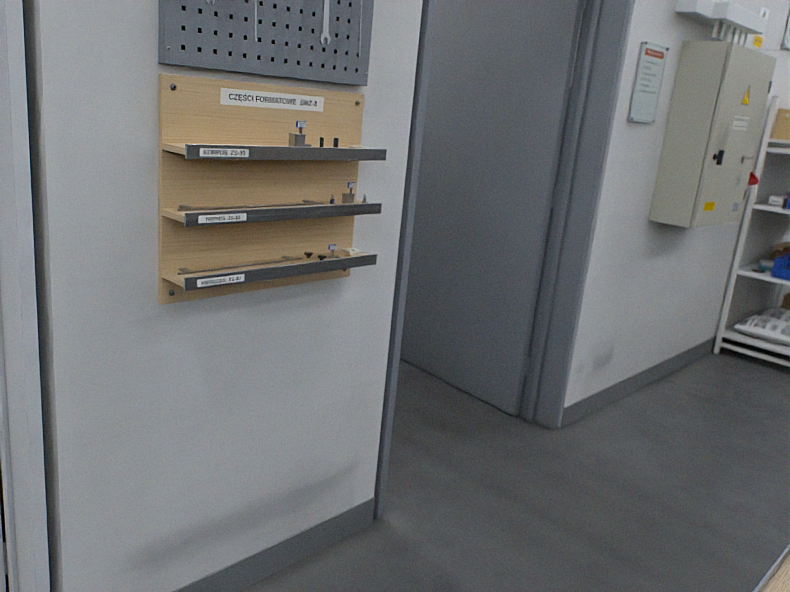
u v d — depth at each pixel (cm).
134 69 141.6
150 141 147.9
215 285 154.8
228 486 188.5
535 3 297.6
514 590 212.2
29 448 146.2
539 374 322.9
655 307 372.8
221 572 194.0
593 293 315.8
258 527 200.7
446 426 316.3
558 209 305.6
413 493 259.5
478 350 345.0
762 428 347.2
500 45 314.3
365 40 179.5
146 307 157.2
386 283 213.3
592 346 329.3
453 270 352.4
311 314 194.2
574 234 301.8
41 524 152.5
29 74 134.0
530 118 306.0
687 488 282.3
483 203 332.2
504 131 317.8
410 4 190.9
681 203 325.4
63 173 136.9
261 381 187.3
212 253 163.9
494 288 332.6
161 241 153.8
